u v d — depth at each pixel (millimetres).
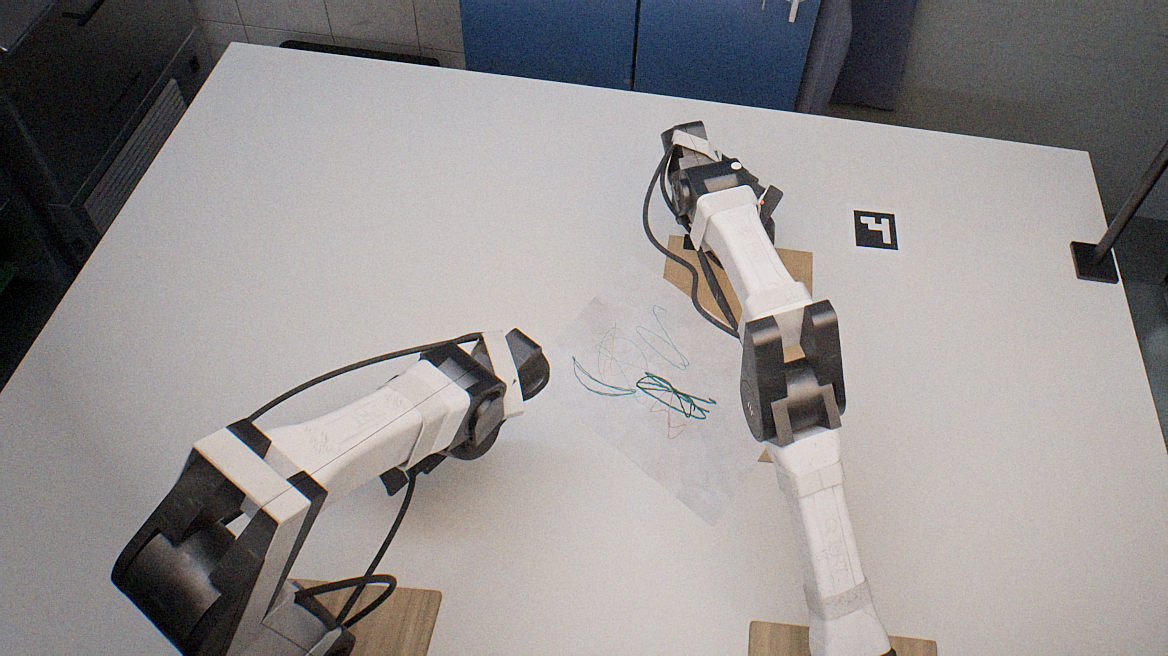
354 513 1107
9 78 1681
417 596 1044
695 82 1742
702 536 1136
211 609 671
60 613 1011
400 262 1330
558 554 1103
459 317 1285
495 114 1532
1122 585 1164
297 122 1473
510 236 1380
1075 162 1625
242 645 712
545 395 1227
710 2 1607
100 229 2003
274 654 813
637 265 1371
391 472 1026
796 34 1647
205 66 2316
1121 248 2398
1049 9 1880
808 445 956
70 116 1855
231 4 2279
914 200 1522
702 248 1117
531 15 1649
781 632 1064
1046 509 1213
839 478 956
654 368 1265
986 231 1498
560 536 1116
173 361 1201
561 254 1370
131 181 2087
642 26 1653
